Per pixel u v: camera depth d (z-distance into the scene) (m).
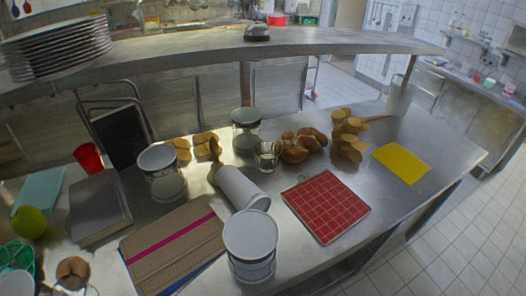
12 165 1.393
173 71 1.695
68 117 1.480
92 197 0.537
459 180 0.801
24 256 0.379
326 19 4.423
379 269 1.278
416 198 0.645
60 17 2.797
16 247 0.391
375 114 1.083
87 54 0.378
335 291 1.174
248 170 0.719
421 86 2.391
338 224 0.556
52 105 1.362
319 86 3.647
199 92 1.878
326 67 4.555
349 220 0.567
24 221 0.393
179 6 3.647
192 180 0.669
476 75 1.876
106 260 0.437
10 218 0.449
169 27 3.149
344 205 0.607
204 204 0.583
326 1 4.247
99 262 0.430
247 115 0.735
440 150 0.863
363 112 1.091
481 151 0.876
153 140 1.486
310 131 0.808
